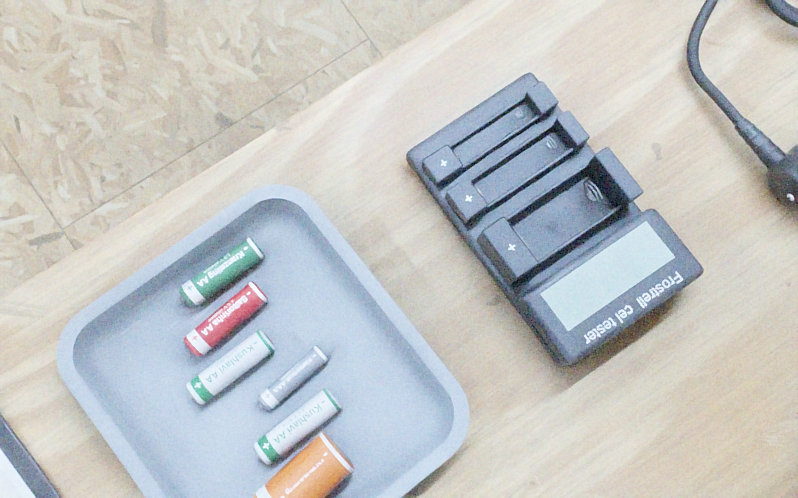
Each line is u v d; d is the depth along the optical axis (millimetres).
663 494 467
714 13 522
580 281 454
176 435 464
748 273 491
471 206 465
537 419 473
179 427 465
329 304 479
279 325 477
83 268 485
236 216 470
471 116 490
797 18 506
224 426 465
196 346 460
